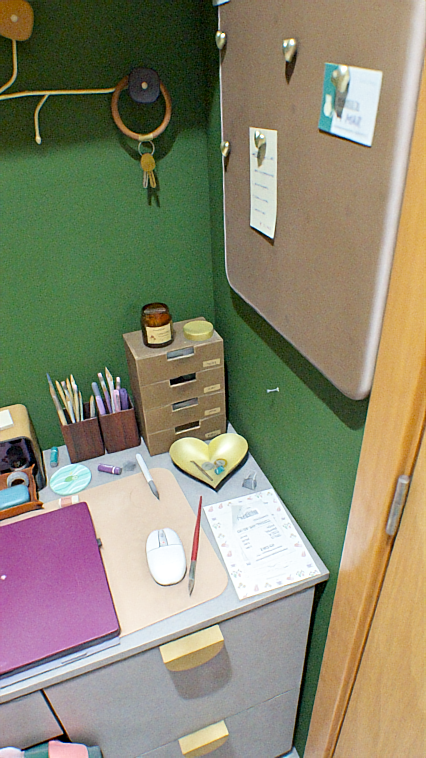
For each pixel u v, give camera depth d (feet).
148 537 2.697
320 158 1.632
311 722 3.267
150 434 3.208
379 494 1.833
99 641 2.239
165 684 2.560
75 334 3.059
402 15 1.161
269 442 2.929
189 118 2.643
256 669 2.848
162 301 3.156
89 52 2.324
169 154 2.704
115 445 3.331
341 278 1.687
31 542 2.628
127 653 2.260
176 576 2.487
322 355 1.936
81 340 3.095
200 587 2.488
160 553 2.567
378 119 1.331
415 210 1.326
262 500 2.933
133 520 2.865
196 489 3.057
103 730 2.592
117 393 3.129
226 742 3.288
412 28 1.151
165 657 2.290
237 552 2.640
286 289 2.091
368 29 1.278
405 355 1.511
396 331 1.524
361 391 1.754
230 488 3.051
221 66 2.159
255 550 2.641
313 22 1.485
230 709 3.019
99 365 3.233
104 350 3.189
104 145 2.564
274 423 2.785
